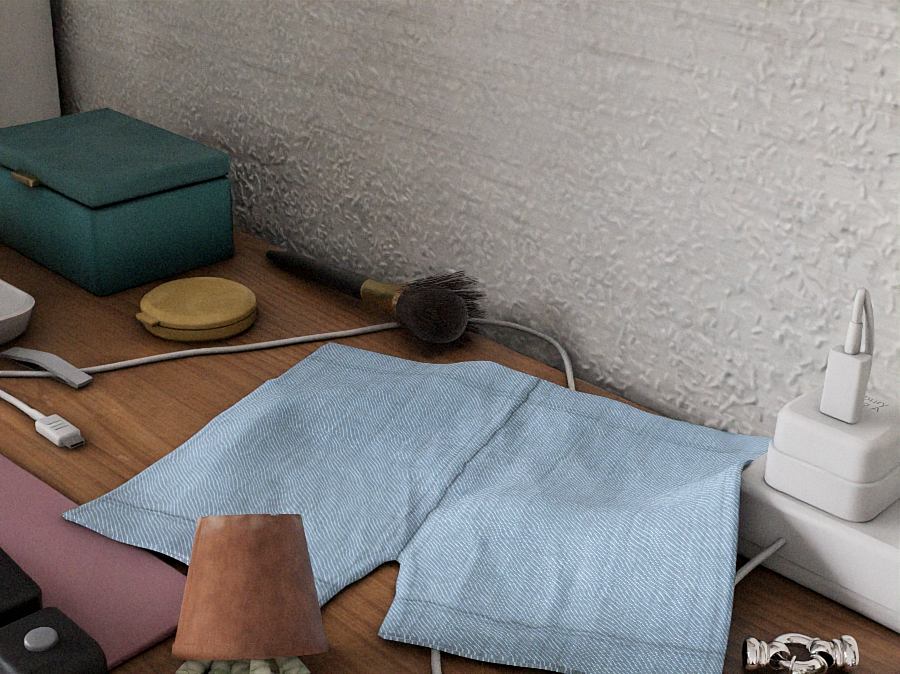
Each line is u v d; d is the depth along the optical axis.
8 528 0.545
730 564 0.501
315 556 0.534
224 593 0.440
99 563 0.524
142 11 0.943
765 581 0.533
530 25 0.688
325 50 0.811
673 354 0.682
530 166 0.717
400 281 0.823
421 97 0.762
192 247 0.808
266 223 0.908
